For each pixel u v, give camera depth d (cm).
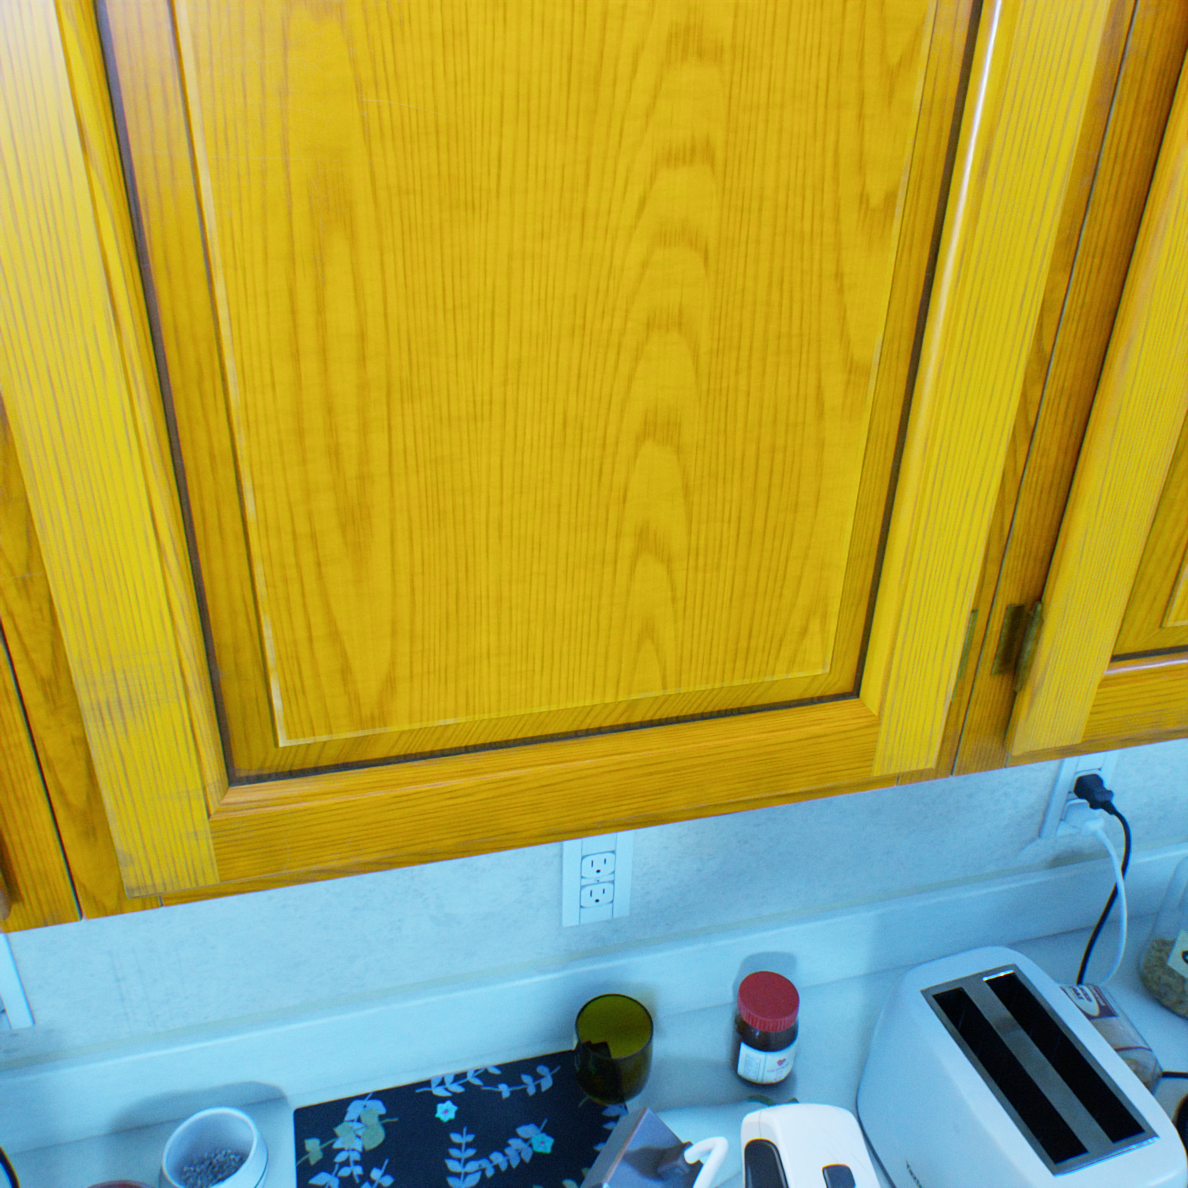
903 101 45.5
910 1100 97.3
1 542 46.3
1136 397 56.1
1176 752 123.2
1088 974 126.0
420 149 41.4
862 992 122.7
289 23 38.3
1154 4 48.4
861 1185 49.1
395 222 42.5
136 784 51.4
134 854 53.3
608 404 48.6
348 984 106.3
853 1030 118.3
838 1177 48.1
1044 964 127.1
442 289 44.2
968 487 56.1
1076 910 129.6
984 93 46.6
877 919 120.3
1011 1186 85.5
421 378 45.7
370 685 52.3
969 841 121.1
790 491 53.4
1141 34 48.9
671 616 55.1
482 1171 102.8
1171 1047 117.8
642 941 114.4
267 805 54.2
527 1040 114.5
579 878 107.0
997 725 68.2
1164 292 53.5
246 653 50.4
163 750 50.9
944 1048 94.2
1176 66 50.1
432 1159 103.6
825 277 48.4
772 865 114.4
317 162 40.7
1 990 94.9
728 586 55.1
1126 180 52.2
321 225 41.8
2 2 35.8
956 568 58.5
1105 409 56.5
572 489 50.1
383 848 57.2
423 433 46.9
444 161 41.9
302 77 39.2
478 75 40.7
